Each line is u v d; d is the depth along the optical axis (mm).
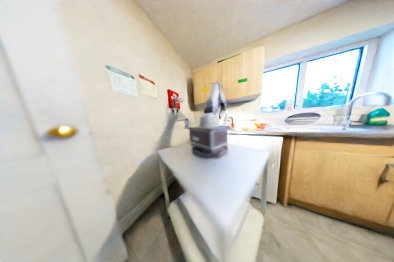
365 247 440
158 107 806
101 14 458
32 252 239
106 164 478
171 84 972
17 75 216
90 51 423
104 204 360
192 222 463
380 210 447
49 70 252
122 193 547
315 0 657
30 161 230
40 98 241
